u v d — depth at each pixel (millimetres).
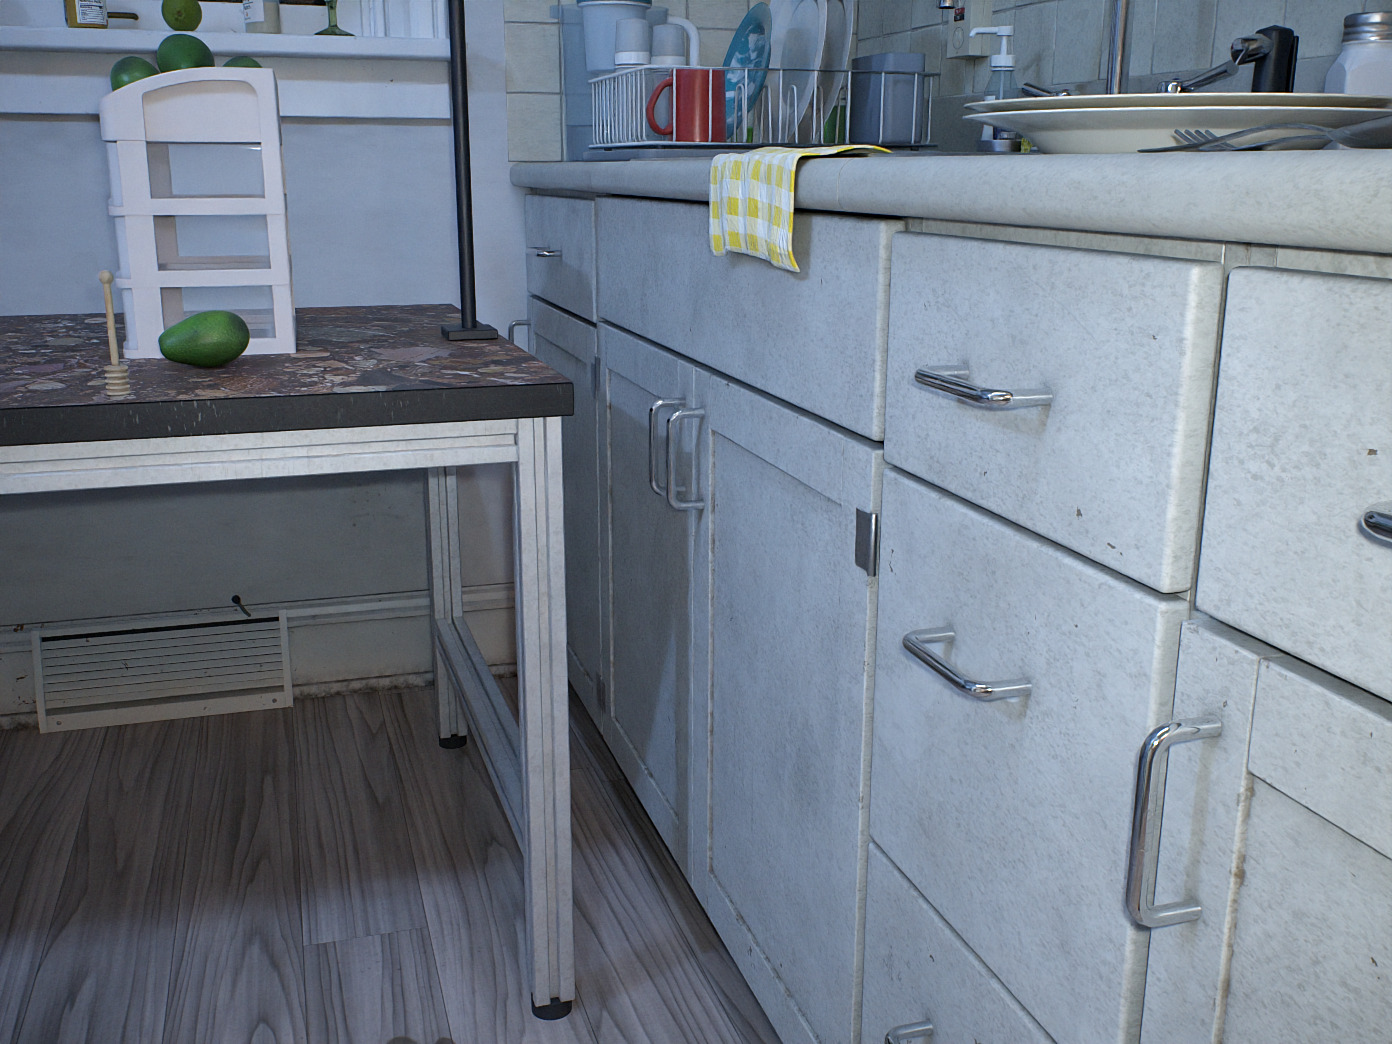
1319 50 1360
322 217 2220
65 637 2238
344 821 1927
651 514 1617
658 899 1724
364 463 1267
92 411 1173
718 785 1431
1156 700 678
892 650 971
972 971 887
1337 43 1337
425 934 1644
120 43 2007
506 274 2330
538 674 1373
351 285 2260
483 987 1538
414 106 2202
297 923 1667
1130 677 693
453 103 1565
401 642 2416
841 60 1883
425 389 1259
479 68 2234
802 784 1185
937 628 877
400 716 2296
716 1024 1472
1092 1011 751
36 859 1819
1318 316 549
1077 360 718
